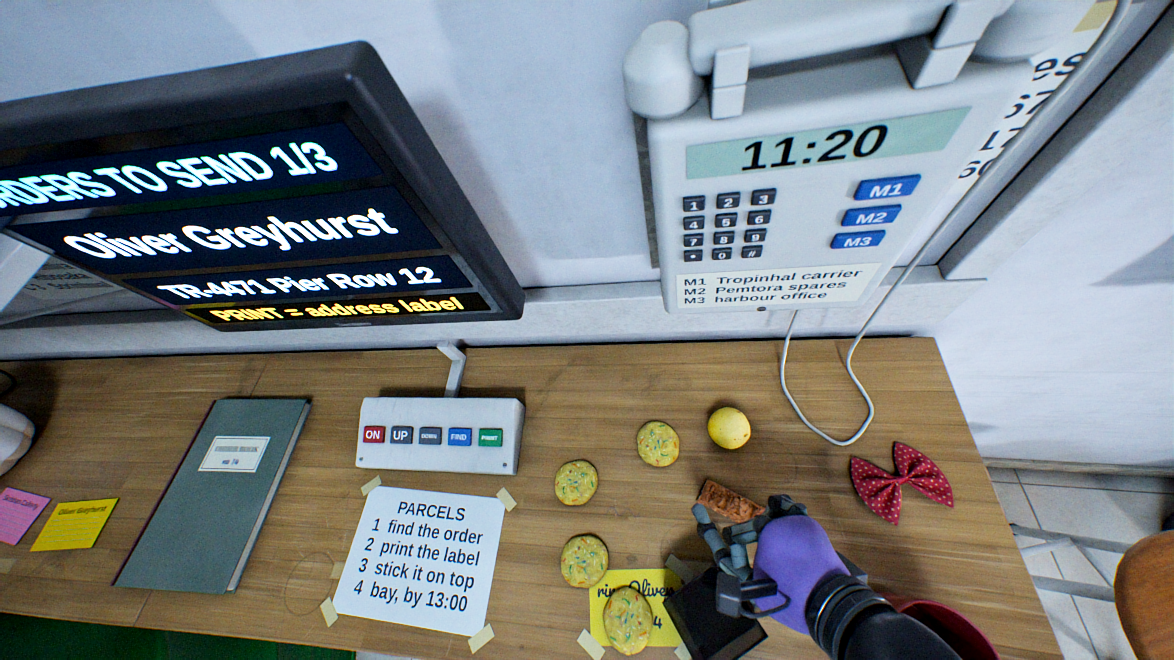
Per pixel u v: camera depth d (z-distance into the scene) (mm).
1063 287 518
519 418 670
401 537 645
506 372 743
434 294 424
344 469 722
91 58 357
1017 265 488
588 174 417
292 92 239
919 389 587
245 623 638
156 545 708
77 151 293
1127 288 512
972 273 466
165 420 861
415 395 761
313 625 614
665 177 294
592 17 293
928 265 494
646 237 493
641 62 242
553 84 338
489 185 440
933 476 528
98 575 729
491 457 646
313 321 503
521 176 426
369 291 427
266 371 867
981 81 228
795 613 338
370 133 258
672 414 645
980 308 569
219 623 646
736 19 231
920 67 224
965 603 478
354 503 688
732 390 642
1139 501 1173
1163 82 286
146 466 816
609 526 589
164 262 408
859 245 333
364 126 253
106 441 867
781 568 349
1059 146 342
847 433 580
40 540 785
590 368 711
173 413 866
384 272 393
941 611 430
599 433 655
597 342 753
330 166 283
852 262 359
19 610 731
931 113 239
